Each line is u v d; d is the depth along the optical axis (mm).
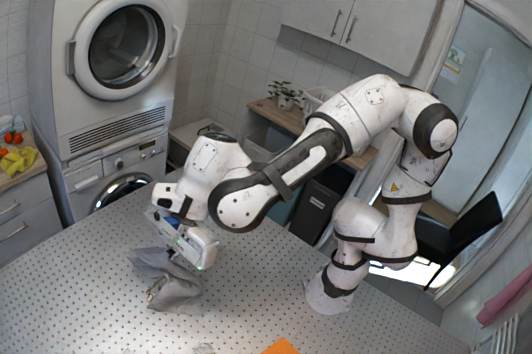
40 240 1197
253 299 864
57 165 1054
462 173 2869
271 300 875
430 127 457
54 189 1290
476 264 1642
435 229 2018
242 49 2157
